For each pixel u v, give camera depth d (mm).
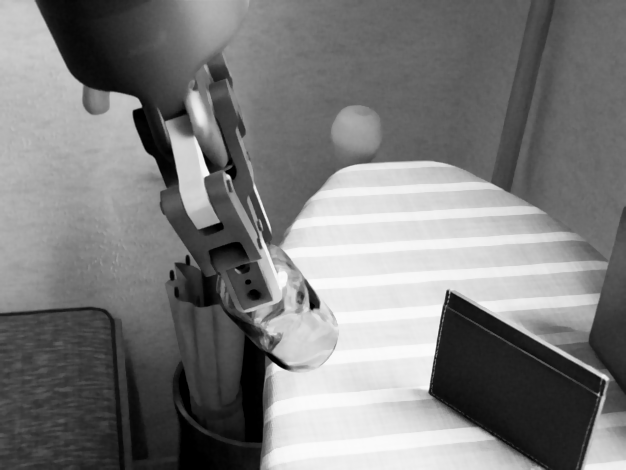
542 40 1022
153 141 407
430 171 817
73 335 1252
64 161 1256
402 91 1298
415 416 592
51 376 1191
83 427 1130
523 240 747
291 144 1307
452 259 722
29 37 1164
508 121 1072
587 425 533
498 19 1185
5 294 1341
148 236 1338
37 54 1176
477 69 1258
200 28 367
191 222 381
